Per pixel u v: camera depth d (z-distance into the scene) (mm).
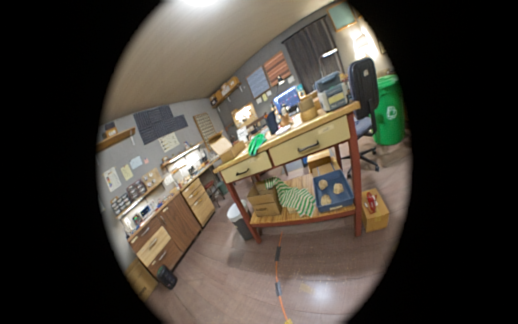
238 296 781
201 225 1943
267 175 2476
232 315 657
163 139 2137
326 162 1151
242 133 1298
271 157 729
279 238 1098
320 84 511
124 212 1139
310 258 777
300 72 2455
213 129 3469
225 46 1891
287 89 2787
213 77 2699
